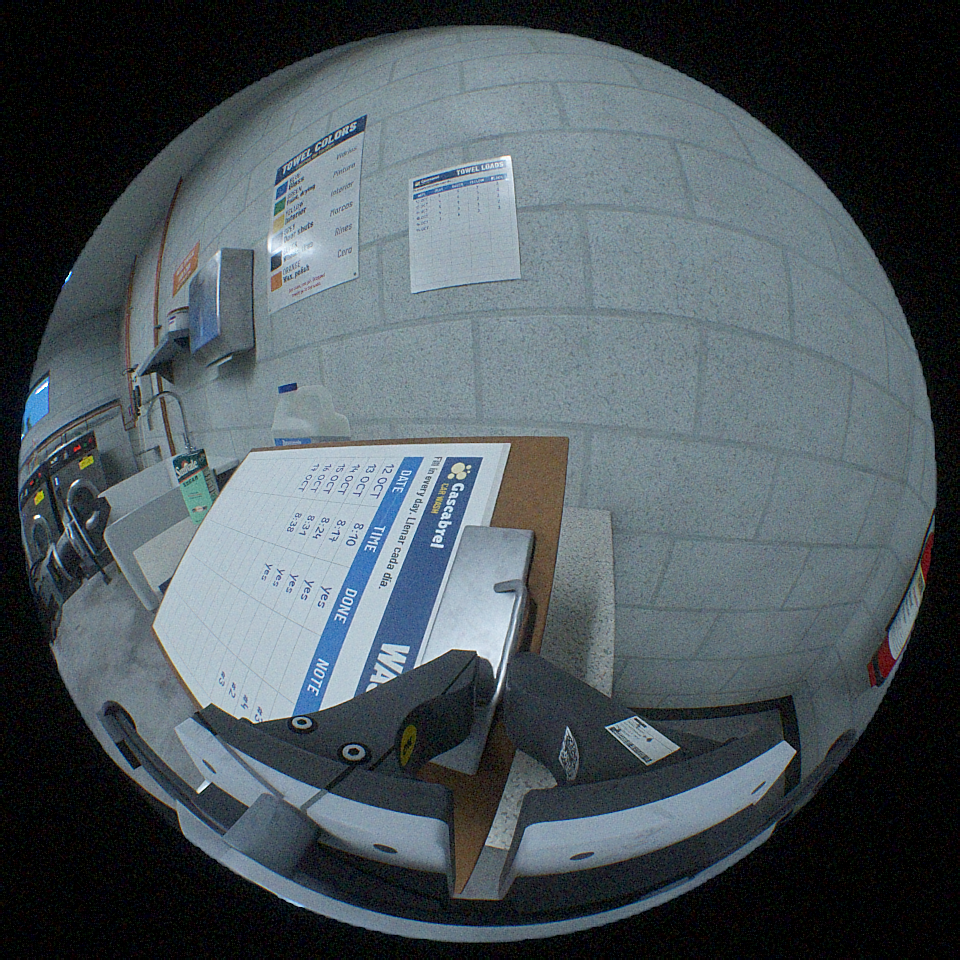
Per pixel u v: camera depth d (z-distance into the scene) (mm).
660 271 363
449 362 555
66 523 126
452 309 510
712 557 514
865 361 205
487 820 59
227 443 953
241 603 142
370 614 123
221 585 156
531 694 63
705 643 593
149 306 964
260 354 715
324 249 524
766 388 362
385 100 291
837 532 358
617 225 353
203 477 523
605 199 336
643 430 483
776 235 222
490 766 74
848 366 243
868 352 190
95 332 1155
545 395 521
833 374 274
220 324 571
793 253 220
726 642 569
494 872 338
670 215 307
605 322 435
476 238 436
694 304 364
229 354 665
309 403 713
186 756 439
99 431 1648
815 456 350
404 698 58
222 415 903
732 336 357
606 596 353
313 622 126
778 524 430
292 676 108
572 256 405
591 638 295
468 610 111
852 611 357
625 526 562
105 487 1406
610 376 469
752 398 381
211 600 149
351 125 343
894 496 219
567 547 459
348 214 472
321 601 133
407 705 56
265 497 204
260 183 470
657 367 433
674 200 289
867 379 217
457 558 127
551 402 523
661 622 615
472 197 400
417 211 438
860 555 324
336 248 516
